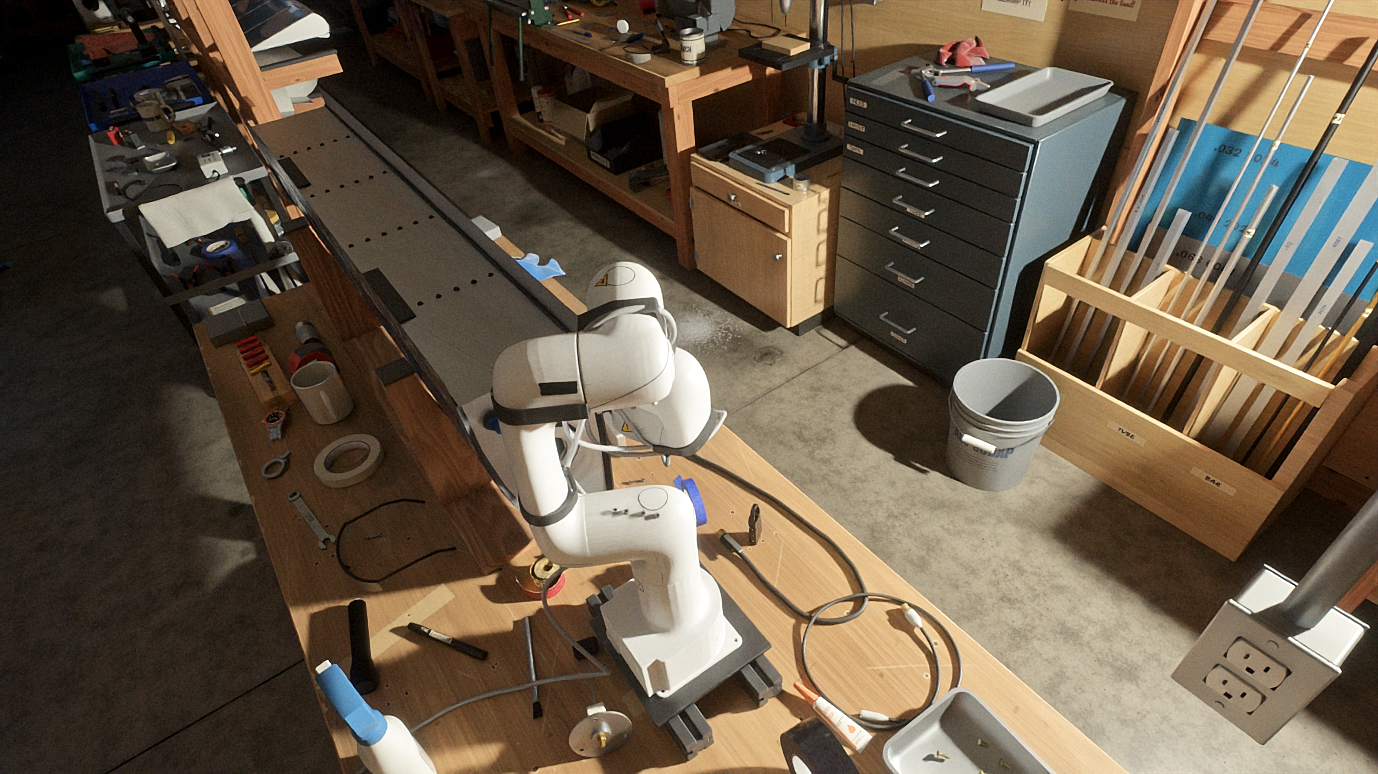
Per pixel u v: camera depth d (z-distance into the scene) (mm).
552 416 670
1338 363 1762
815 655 975
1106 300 1945
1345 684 1722
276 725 1850
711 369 2780
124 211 2277
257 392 1442
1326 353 1773
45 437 2783
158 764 1798
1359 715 1667
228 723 1864
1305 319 1783
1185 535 2063
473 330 922
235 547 2301
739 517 1160
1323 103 1721
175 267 2685
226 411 1461
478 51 4851
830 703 920
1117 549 2046
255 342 1502
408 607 1081
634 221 3716
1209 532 2007
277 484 1295
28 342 3300
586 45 3029
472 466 1195
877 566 1071
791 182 2596
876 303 2598
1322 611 480
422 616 1068
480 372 856
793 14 2965
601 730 873
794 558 1093
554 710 946
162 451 2671
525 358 661
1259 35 1715
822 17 2472
